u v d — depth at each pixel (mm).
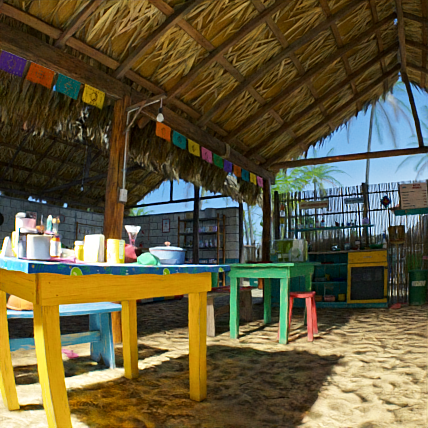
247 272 2903
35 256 793
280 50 3544
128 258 1359
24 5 1719
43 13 1916
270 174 6004
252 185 6056
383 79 4783
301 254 3213
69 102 2868
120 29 2454
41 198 7674
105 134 3676
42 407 1125
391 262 4503
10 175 6726
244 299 3883
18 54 1842
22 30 1909
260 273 2835
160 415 1265
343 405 1283
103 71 2734
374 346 2244
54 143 6446
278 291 4962
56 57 2103
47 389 771
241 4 2739
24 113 2520
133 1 2228
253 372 1933
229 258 7907
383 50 4161
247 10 2819
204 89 3692
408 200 4455
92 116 3020
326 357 2150
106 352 1916
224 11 2723
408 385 1340
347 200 5006
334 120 5733
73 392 1380
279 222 5633
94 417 1143
